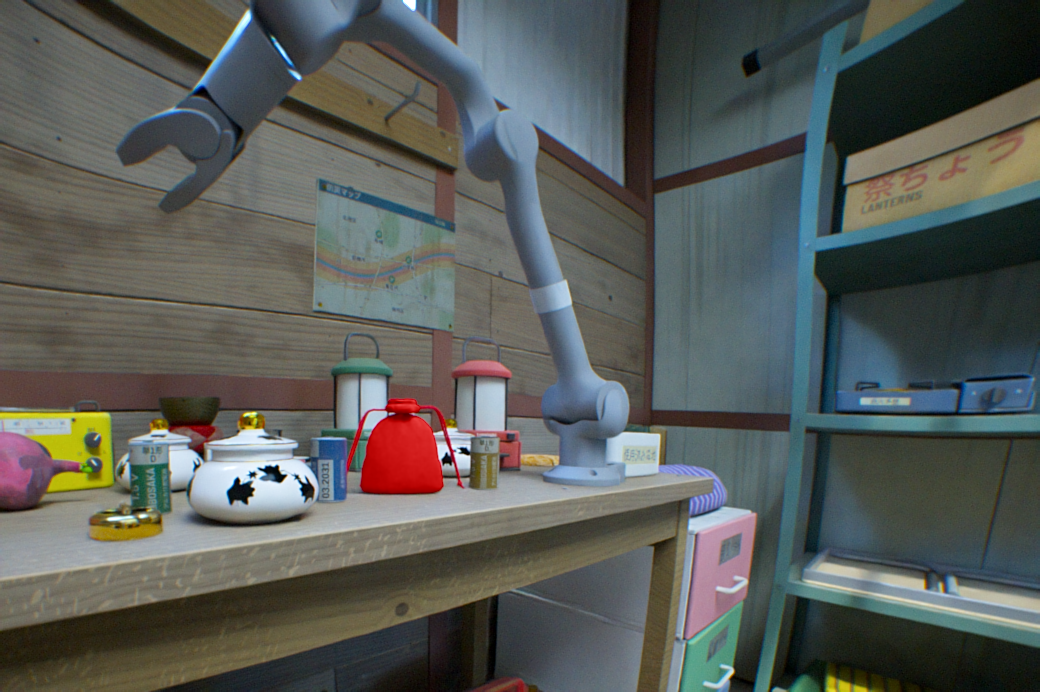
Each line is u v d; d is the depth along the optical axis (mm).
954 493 1224
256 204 820
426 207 1069
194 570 291
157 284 735
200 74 718
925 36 923
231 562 307
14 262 605
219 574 302
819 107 1006
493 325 1261
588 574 1157
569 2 1439
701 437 1759
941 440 1233
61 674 272
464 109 535
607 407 633
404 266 1048
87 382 688
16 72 587
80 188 641
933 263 1077
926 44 939
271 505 356
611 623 1121
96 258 669
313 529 359
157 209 713
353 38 470
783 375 1521
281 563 330
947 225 896
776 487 1580
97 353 693
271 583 364
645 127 1672
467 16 1161
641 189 1724
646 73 1639
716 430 1715
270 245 851
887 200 964
